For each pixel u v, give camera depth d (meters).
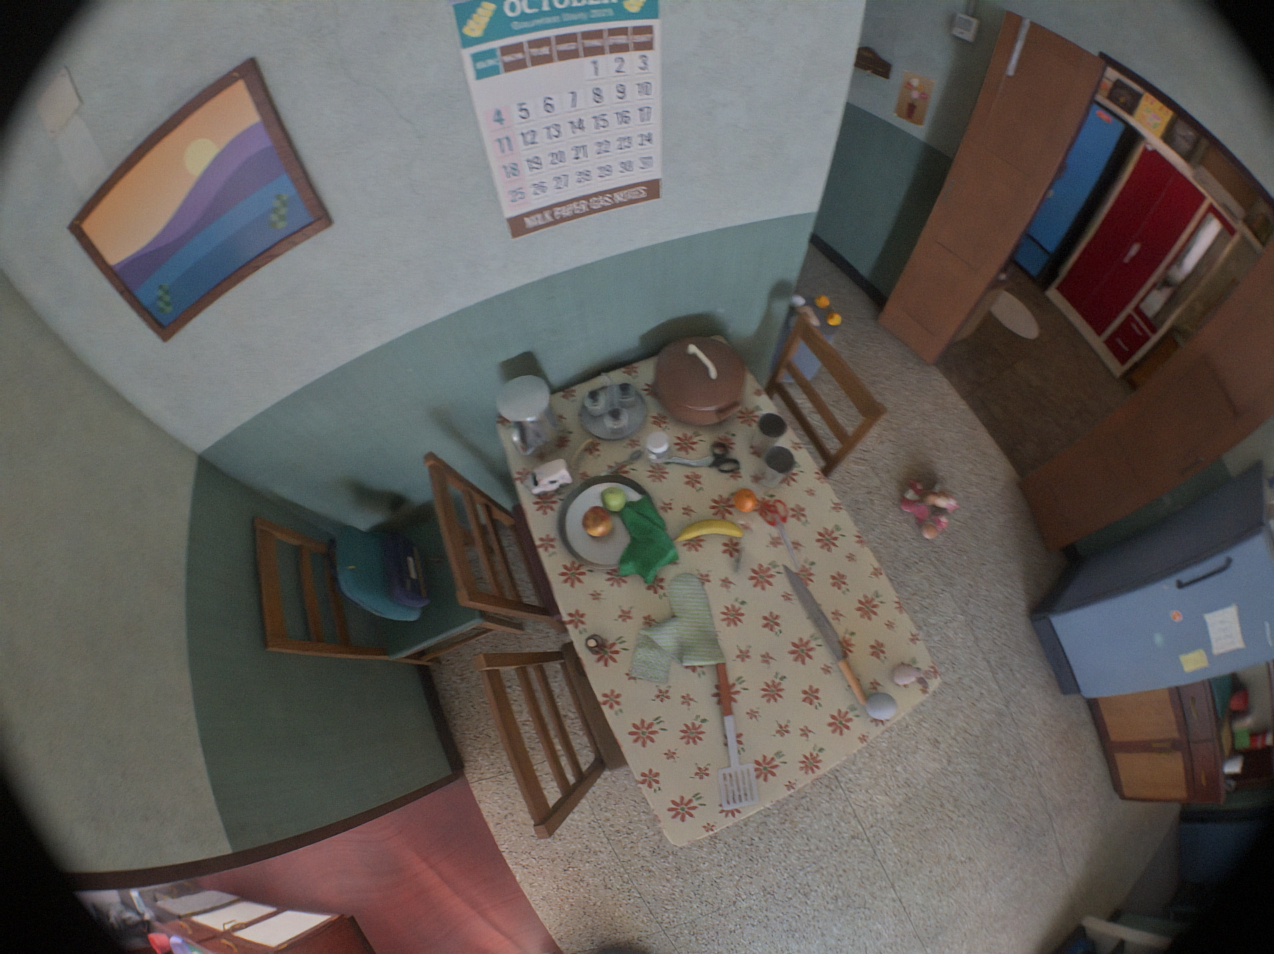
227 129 0.272
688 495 1.019
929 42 1.073
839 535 0.955
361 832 1.047
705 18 0.470
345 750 0.761
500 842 1.111
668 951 0.853
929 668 0.776
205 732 0.379
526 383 0.949
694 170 0.766
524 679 0.815
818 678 0.795
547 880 1.034
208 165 0.290
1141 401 0.928
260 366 0.634
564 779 0.717
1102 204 1.911
